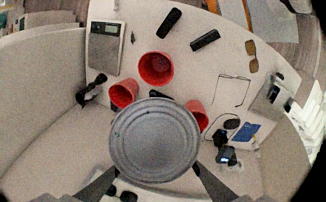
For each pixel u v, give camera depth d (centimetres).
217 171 34.7
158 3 30.9
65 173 23.6
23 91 21.8
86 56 48.9
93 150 36.2
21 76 20.1
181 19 31.3
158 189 28.0
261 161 32.7
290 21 13.8
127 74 46.3
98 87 51.7
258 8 21.6
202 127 36.5
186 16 30.4
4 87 13.3
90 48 43.2
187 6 28.8
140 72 33.8
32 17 65.0
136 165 9.7
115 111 53.1
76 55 44.6
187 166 9.8
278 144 25.8
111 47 40.1
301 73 44.9
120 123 10.8
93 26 38.4
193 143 10.5
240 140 43.2
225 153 31.5
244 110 36.6
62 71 39.3
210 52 33.0
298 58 51.8
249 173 29.9
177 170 9.6
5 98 13.9
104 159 34.4
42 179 16.4
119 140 10.4
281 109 27.2
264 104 30.8
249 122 37.7
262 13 21.6
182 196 24.6
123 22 35.2
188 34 32.9
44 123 33.3
